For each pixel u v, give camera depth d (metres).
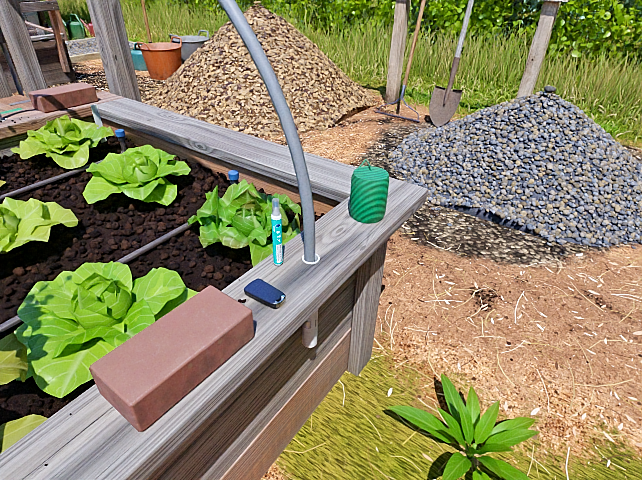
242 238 0.887
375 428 1.123
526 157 2.113
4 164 1.303
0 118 1.350
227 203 1.012
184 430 0.508
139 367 0.498
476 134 2.344
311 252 0.754
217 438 0.768
